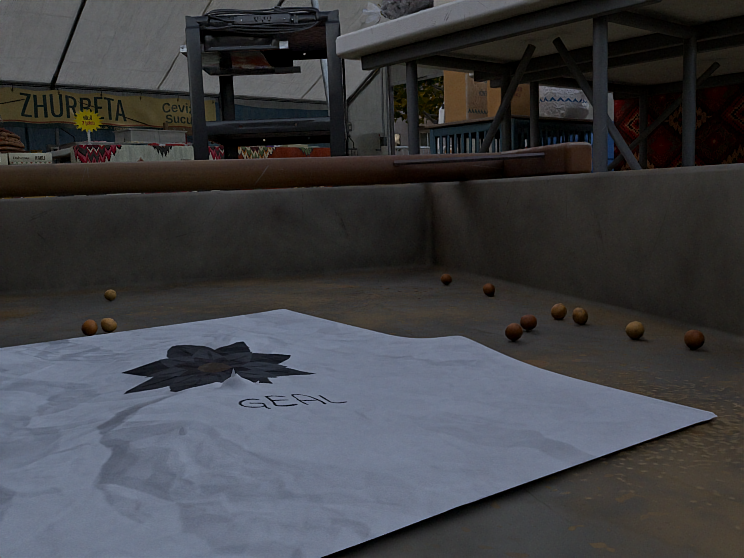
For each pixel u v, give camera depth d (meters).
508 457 0.207
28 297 0.632
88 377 0.321
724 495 0.183
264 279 0.691
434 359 0.321
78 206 0.643
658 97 2.395
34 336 0.443
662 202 0.390
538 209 0.520
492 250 0.598
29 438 0.237
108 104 8.084
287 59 3.289
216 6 7.508
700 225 0.363
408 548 0.162
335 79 2.703
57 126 7.744
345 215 0.709
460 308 0.485
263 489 0.189
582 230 0.467
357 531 0.166
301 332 0.407
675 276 0.384
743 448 0.214
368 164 0.624
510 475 0.194
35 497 0.181
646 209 0.403
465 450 0.215
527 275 0.543
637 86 2.290
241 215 0.683
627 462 0.207
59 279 0.646
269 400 0.254
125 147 4.521
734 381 0.285
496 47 1.595
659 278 0.396
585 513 0.176
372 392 0.280
